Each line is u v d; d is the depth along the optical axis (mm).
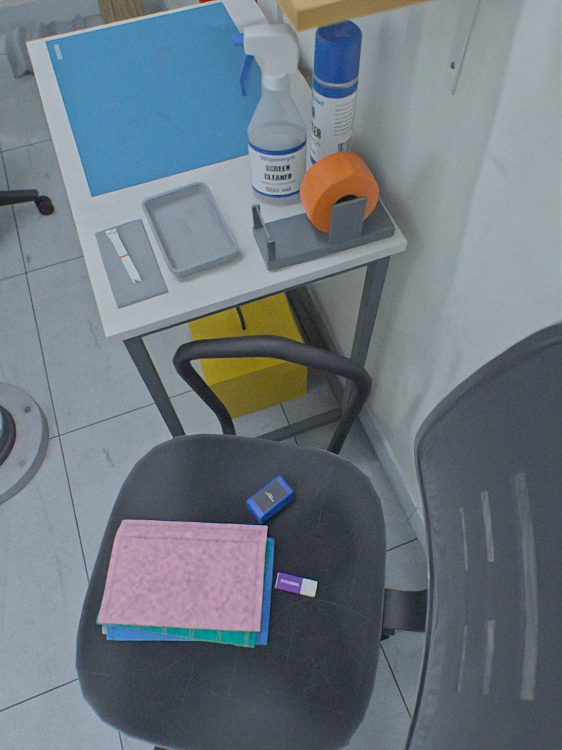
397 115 798
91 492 1411
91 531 1366
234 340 801
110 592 814
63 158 901
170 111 949
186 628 792
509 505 543
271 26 641
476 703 511
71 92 975
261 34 635
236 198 855
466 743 539
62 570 1323
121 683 783
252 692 774
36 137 2035
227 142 911
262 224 801
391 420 1280
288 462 933
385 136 854
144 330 758
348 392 1257
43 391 1547
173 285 779
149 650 799
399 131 808
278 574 832
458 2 596
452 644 672
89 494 1409
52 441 1477
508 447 555
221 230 816
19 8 2276
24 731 1172
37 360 1594
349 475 924
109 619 791
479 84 607
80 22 2330
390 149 853
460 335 834
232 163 891
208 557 831
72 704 1194
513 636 490
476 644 590
